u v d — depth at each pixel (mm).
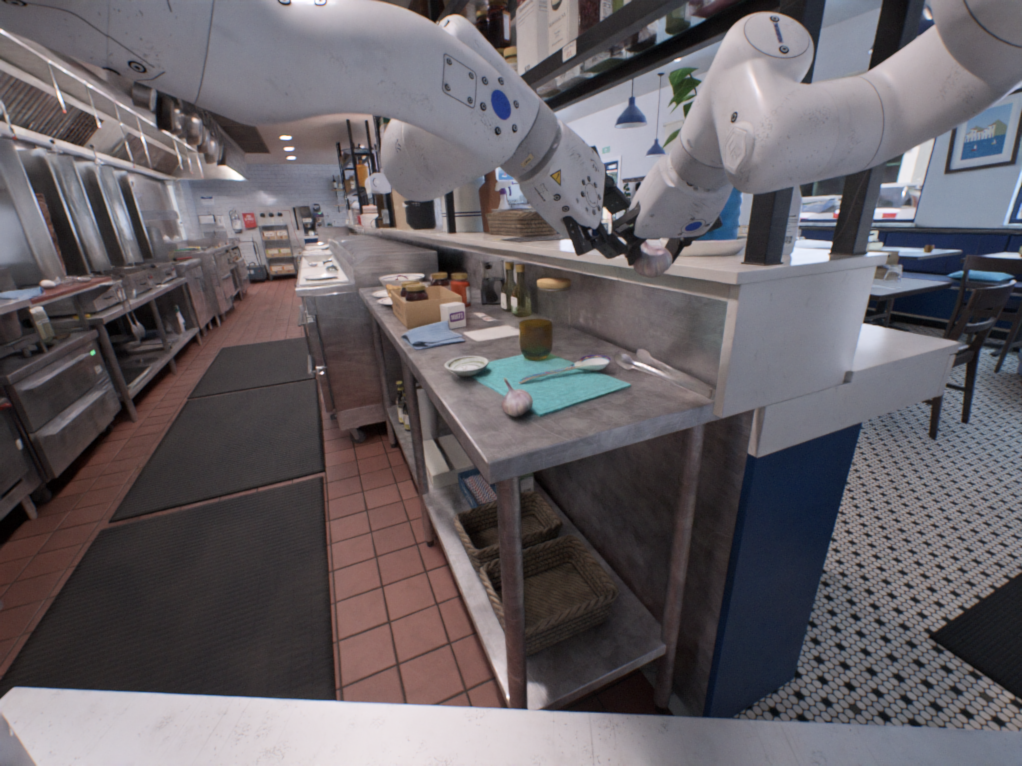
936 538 1679
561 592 1189
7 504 1778
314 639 1366
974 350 2409
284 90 275
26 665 1320
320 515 1936
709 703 1058
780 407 792
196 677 1265
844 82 342
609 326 1165
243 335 5107
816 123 329
